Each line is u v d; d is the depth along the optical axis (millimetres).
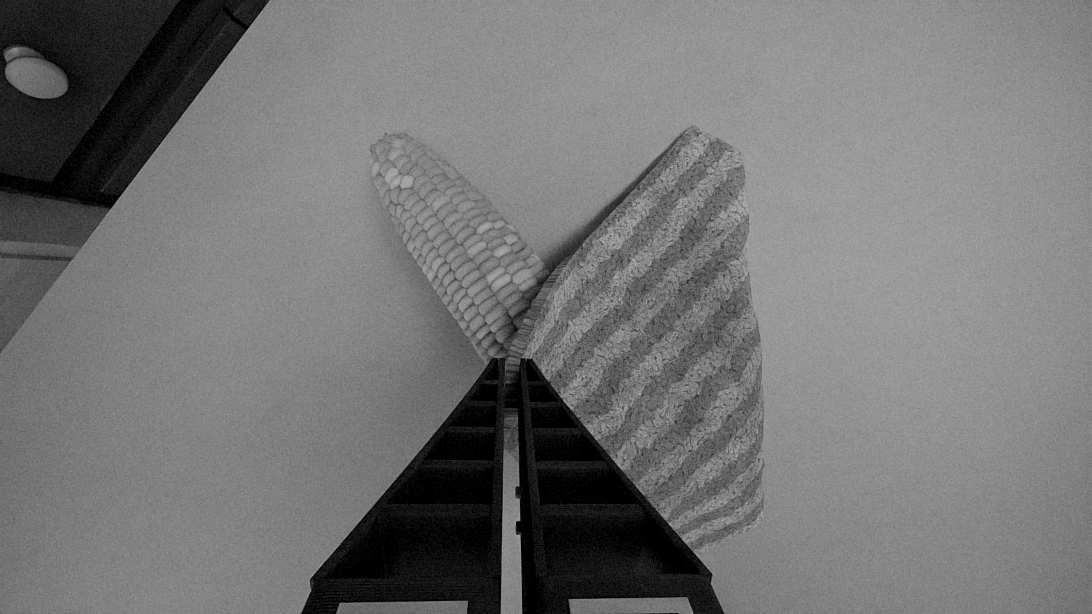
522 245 173
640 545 70
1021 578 158
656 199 172
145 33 382
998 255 157
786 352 176
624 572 72
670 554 62
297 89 232
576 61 194
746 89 177
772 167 175
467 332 170
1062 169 152
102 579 282
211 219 250
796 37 171
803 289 173
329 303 231
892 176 165
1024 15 153
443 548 68
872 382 168
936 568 165
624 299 163
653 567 67
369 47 220
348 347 229
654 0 185
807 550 176
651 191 174
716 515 168
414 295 218
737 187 167
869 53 165
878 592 170
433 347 216
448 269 166
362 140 223
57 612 294
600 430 146
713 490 161
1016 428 157
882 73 164
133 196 265
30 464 297
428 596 52
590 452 85
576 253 159
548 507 67
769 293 176
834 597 174
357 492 230
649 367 156
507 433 131
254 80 239
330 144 228
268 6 235
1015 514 158
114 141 454
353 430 229
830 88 169
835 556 173
